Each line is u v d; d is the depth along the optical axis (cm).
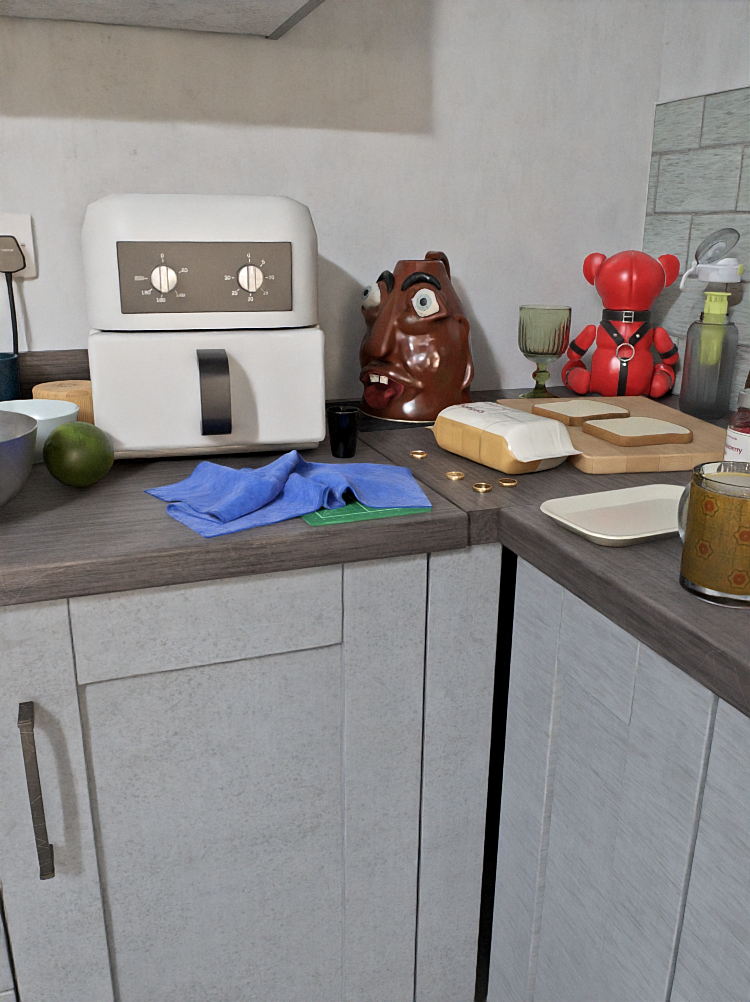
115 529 80.6
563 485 96.0
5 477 77.7
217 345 96.7
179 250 92.5
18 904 83.5
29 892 83.6
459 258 143.5
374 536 82.9
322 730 91.1
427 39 131.2
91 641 78.3
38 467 101.1
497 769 167.9
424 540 85.0
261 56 123.8
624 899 76.3
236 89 123.9
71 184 120.1
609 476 99.7
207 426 93.6
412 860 99.5
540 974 95.4
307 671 88.4
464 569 90.1
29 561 72.7
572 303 153.4
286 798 92.1
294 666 87.6
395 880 99.5
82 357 125.6
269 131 127.2
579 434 110.5
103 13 108.4
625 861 75.6
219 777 88.4
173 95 121.3
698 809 66.0
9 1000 86.3
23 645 76.2
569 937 88.4
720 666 58.8
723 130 133.1
